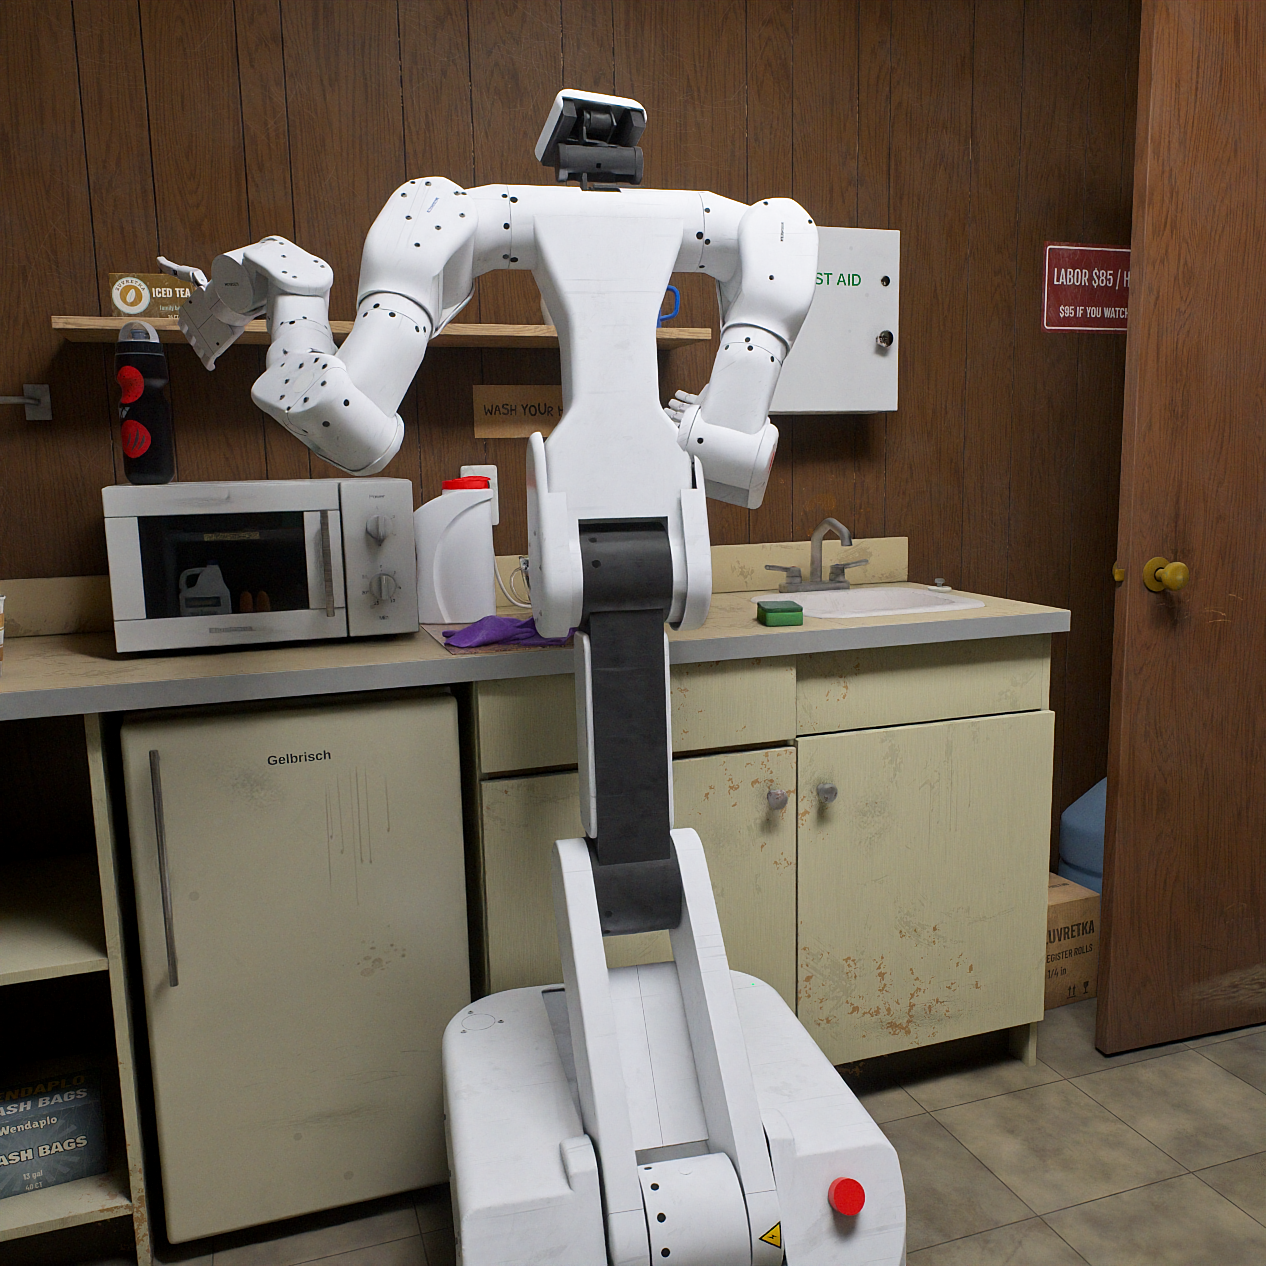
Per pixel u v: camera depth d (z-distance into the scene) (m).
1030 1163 1.908
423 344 1.332
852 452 2.470
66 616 1.982
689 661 1.806
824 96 2.334
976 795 2.050
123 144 1.927
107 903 1.601
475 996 1.913
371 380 1.288
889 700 1.984
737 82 2.268
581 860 1.483
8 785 2.007
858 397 2.312
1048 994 2.417
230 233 2.001
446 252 1.334
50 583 1.966
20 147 1.878
